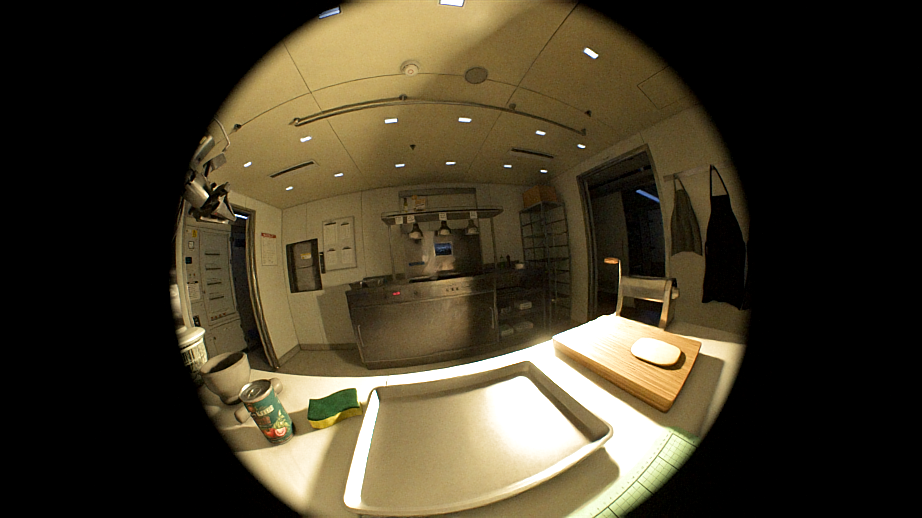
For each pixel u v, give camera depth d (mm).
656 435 88
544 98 798
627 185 1933
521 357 412
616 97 590
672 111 419
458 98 838
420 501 93
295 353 1753
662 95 353
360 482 102
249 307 1675
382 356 1646
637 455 80
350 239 2044
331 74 417
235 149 447
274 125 525
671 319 321
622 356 262
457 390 316
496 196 2456
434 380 327
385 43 354
